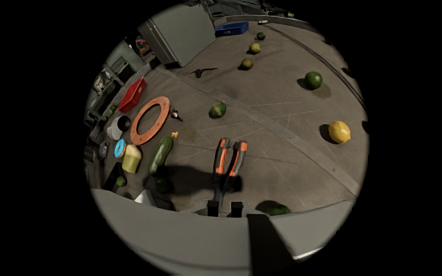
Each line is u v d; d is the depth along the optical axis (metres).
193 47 0.639
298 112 0.318
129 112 0.643
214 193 0.292
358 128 0.231
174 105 0.492
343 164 0.218
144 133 0.481
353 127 0.239
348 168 0.208
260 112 0.354
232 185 0.268
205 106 0.430
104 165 0.519
